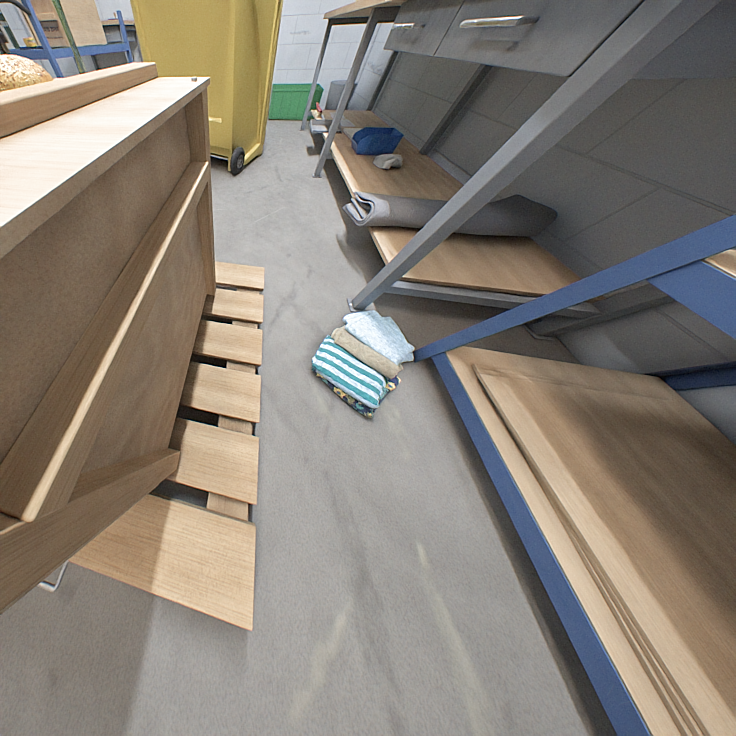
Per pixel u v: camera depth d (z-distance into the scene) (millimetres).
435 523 470
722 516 377
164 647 383
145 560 377
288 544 456
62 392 131
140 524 405
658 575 339
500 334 751
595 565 353
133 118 166
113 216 177
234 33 1048
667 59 291
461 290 676
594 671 319
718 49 278
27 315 115
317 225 1200
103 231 167
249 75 1302
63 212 129
